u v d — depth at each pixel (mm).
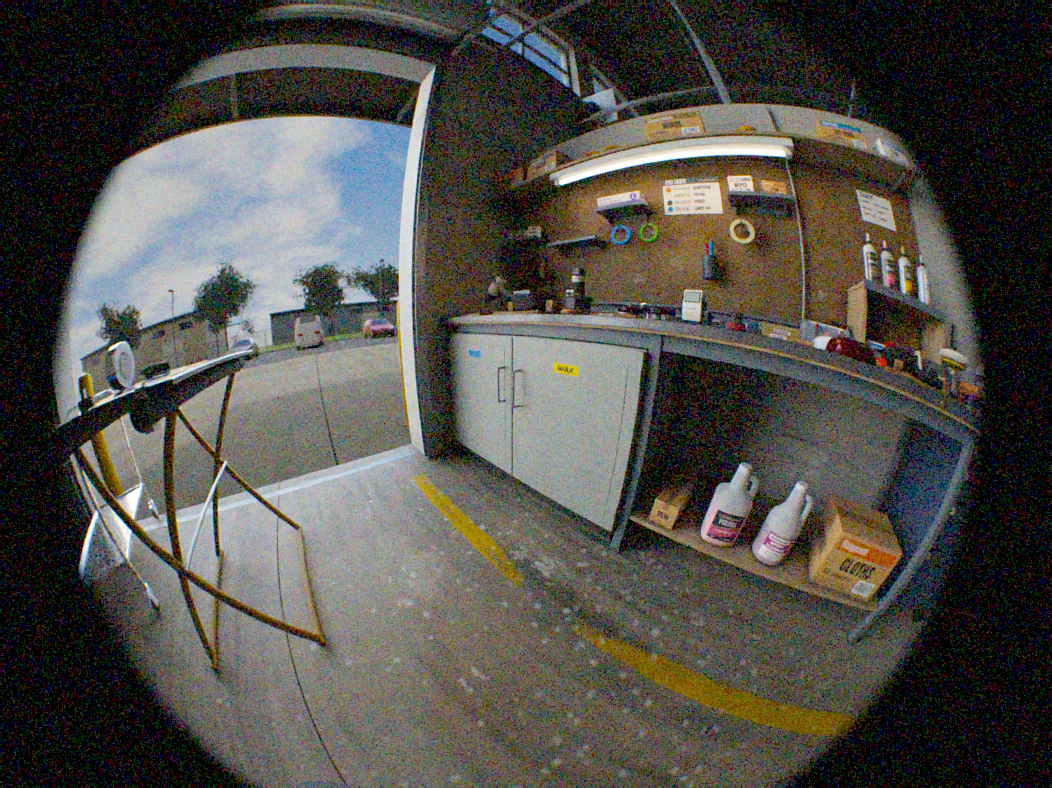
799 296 626
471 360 1428
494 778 184
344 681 374
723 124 542
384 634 575
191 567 416
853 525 307
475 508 1256
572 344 929
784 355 421
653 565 863
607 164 947
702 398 1107
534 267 1685
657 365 736
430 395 1605
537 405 1123
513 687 460
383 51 531
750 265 762
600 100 1531
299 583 657
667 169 867
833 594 276
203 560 496
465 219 1504
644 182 984
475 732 317
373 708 323
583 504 1034
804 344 395
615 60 1727
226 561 573
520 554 978
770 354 479
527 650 580
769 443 867
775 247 643
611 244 1246
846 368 286
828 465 620
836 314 502
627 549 967
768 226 631
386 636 570
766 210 605
